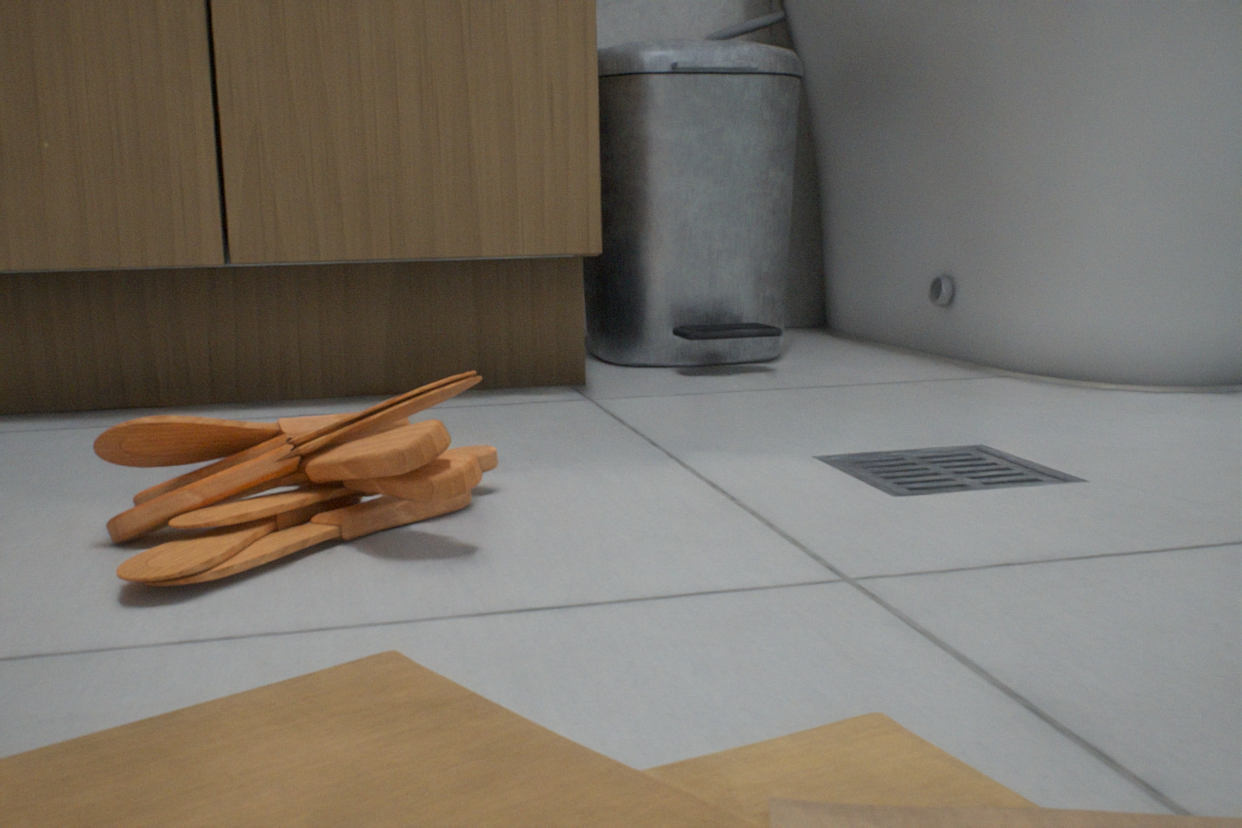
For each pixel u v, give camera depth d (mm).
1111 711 310
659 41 987
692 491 567
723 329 962
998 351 942
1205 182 798
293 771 283
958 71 929
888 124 1067
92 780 281
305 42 787
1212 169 794
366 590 425
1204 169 795
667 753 291
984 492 552
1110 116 812
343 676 342
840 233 1217
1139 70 789
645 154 985
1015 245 906
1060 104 838
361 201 810
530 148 831
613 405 830
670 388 905
